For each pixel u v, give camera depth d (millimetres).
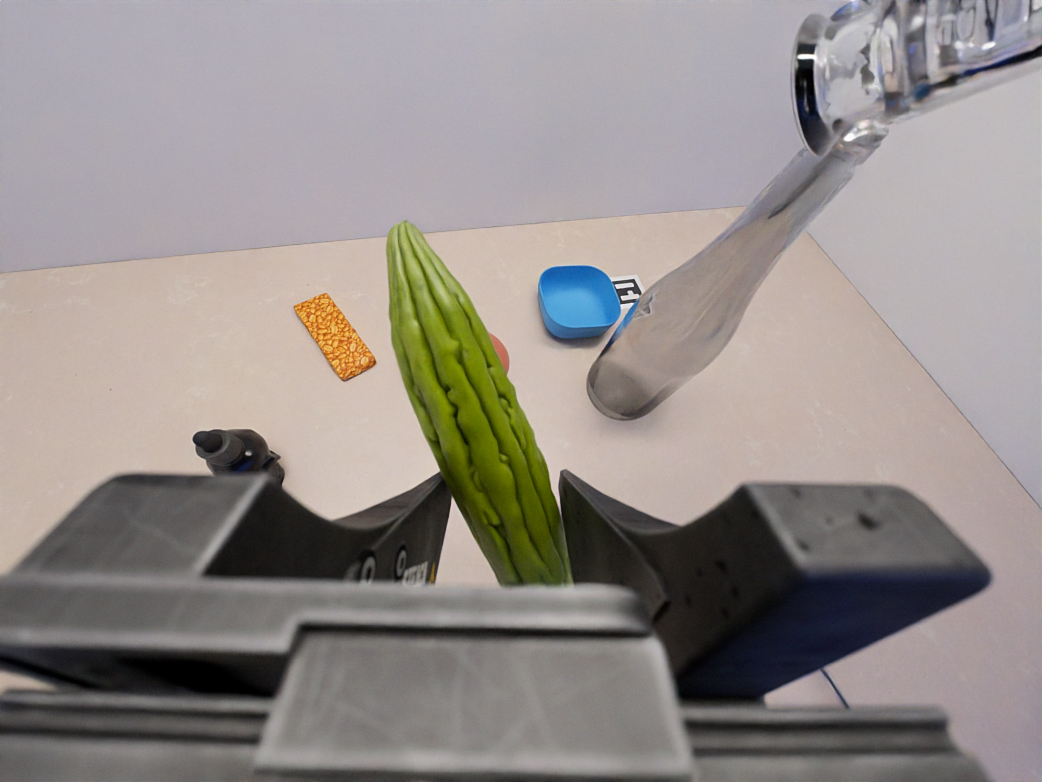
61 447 345
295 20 305
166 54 302
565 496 135
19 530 311
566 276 490
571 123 446
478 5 327
